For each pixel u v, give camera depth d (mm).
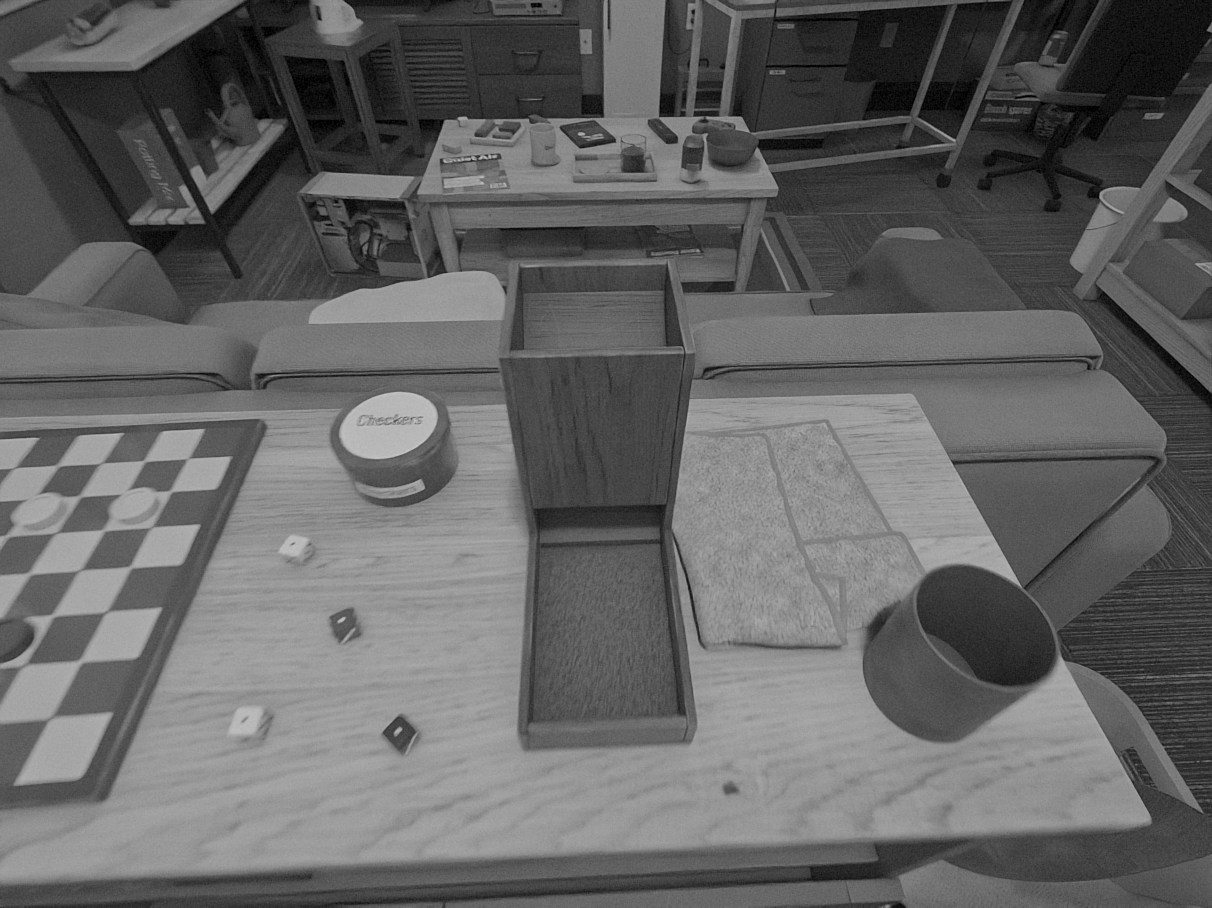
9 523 441
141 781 338
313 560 435
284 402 719
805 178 2924
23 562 419
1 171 1793
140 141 2005
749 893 580
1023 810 330
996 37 3303
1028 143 3227
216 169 2389
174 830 322
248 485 481
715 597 391
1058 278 2331
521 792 335
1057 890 946
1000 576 332
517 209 1875
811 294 1512
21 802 320
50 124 1962
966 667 379
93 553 424
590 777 340
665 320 367
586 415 328
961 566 337
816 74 2870
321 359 716
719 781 339
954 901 884
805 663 385
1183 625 1361
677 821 326
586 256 2177
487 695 370
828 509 462
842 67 2854
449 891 778
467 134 2095
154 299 1356
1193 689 1264
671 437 344
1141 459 704
